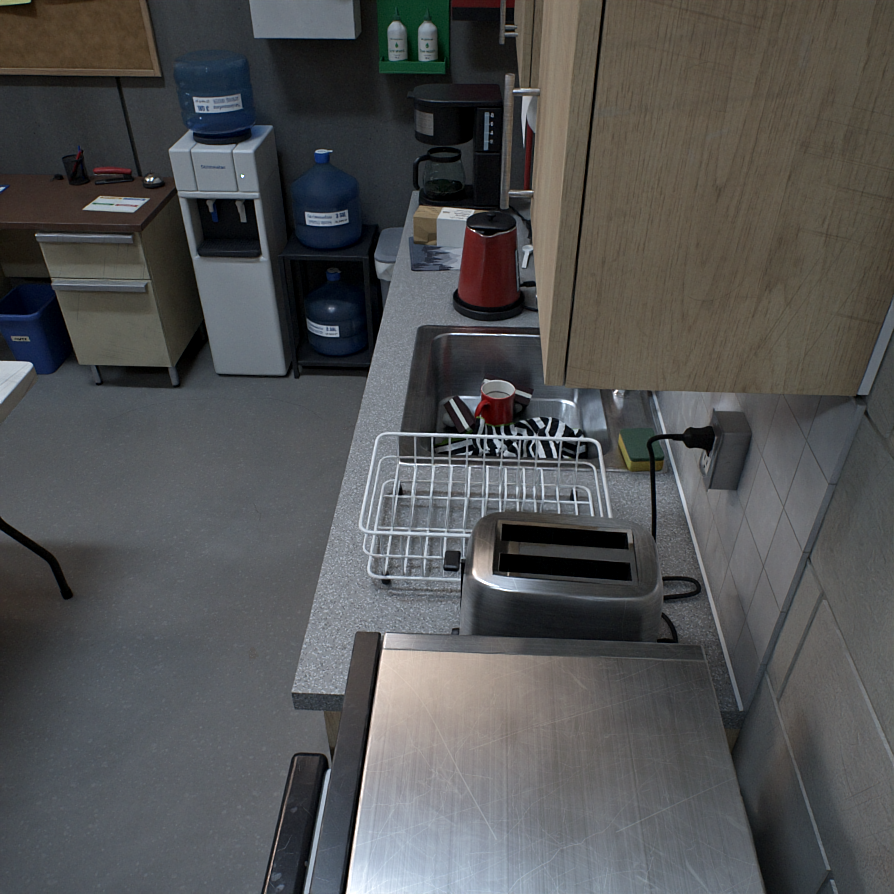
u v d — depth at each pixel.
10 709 2.118
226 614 2.377
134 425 3.138
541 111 0.948
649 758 0.768
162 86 3.058
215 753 2.017
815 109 0.611
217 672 2.213
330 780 0.752
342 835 0.711
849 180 0.642
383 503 1.408
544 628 1.018
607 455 1.514
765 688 1.016
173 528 2.672
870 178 0.640
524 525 1.086
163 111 3.114
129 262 2.964
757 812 1.031
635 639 1.019
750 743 1.065
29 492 2.817
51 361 3.408
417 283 2.099
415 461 1.394
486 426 1.819
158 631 2.326
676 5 0.573
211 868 1.793
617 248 0.687
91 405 3.247
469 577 1.023
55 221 2.874
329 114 3.090
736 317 0.721
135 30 2.928
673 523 1.367
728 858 0.693
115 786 1.947
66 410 3.219
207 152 2.833
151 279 3.017
